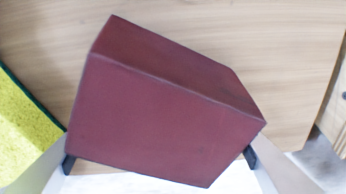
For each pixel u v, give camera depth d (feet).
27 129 0.358
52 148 0.318
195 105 0.253
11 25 0.327
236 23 0.365
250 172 0.717
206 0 0.339
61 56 0.372
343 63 0.519
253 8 0.351
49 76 0.392
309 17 0.363
